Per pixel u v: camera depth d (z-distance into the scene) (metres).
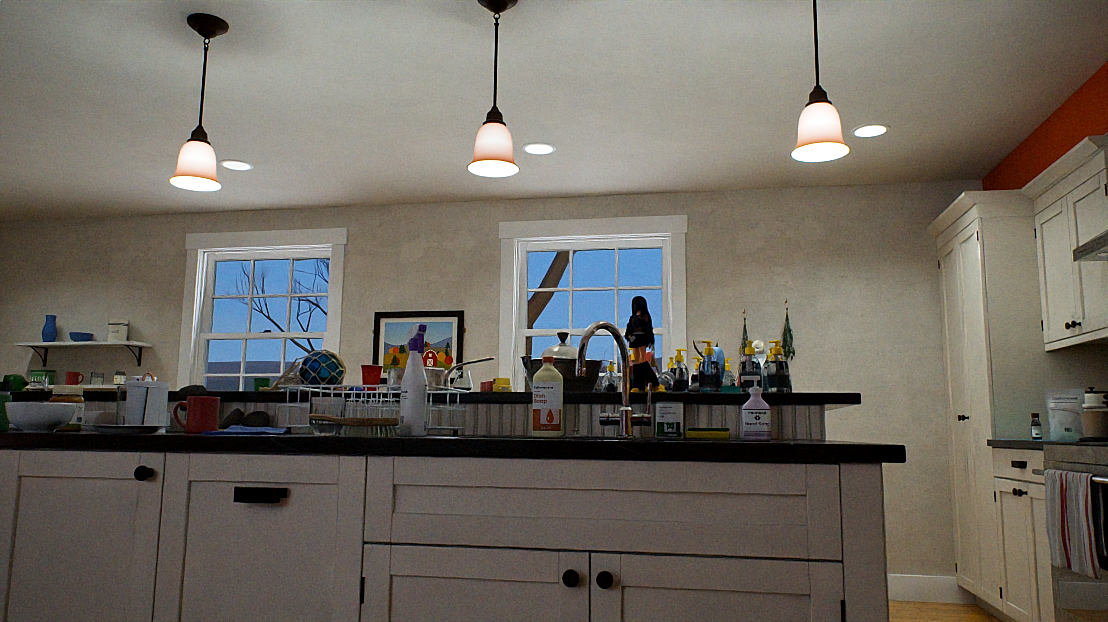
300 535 1.682
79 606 1.752
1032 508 3.497
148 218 5.933
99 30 3.169
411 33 3.164
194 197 5.464
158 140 4.382
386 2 2.936
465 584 1.603
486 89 3.676
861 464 1.488
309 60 3.407
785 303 4.997
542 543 1.576
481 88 3.666
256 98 3.807
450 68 3.467
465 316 5.371
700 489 1.535
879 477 1.479
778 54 3.304
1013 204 4.104
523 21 3.061
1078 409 3.509
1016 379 3.986
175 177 2.933
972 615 4.267
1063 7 2.917
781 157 4.537
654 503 1.558
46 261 6.044
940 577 4.605
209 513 1.726
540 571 1.569
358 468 1.667
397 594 1.626
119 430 1.913
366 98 3.792
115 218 5.985
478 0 2.882
